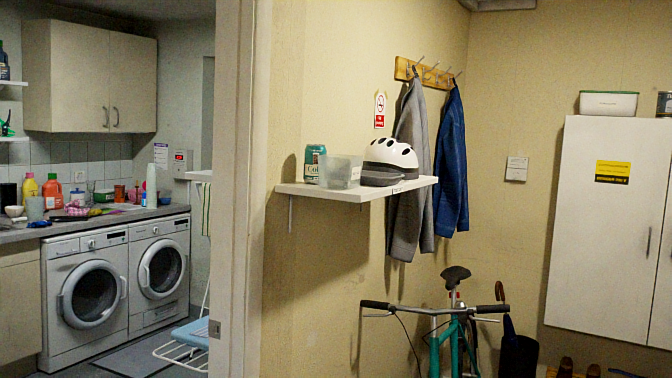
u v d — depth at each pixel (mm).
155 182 3981
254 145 1416
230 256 1456
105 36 3803
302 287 1734
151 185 3965
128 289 3769
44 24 3462
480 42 3094
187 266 4218
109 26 4185
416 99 2227
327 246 1855
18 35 3572
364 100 1990
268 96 1436
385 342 2452
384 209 2272
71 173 4028
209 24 4005
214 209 1483
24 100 3631
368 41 1967
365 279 2174
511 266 3125
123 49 3949
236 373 1500
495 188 3128
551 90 2939
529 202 3046
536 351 2957
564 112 2918
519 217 3079
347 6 1799
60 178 3952
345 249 1982
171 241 4020
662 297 2584
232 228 1445
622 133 2603
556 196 2976
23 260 3119
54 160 3895
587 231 2716
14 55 3563
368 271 2192
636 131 2574
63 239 3269
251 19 1369
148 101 4208
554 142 2955
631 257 2632
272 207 1535
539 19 2934
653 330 2615
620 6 2747
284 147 1556
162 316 4068
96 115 3808
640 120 2562
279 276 1606
